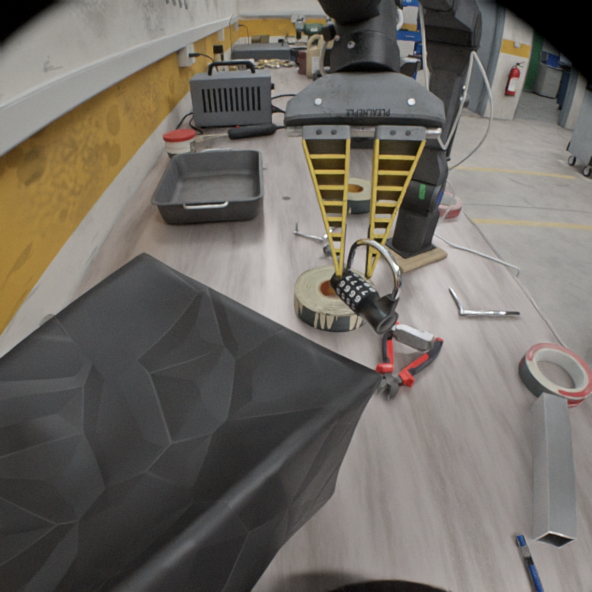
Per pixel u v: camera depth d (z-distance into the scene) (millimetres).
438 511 400
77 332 347
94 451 304
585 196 3063
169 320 364
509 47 4173
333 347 578
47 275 615
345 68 272
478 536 378
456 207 858
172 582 184
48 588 225
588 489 403
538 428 449
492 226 2579
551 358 542
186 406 315
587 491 401
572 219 2710
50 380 322
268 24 4160
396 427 477
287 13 4036
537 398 501
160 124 1241
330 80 277
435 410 493
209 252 776
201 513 207
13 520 272
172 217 838
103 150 815
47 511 275
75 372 333
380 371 534
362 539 383
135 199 974
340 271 301
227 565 209
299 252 769
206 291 364
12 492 285
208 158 1045
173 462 284
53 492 285
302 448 239
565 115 4827
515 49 4178
